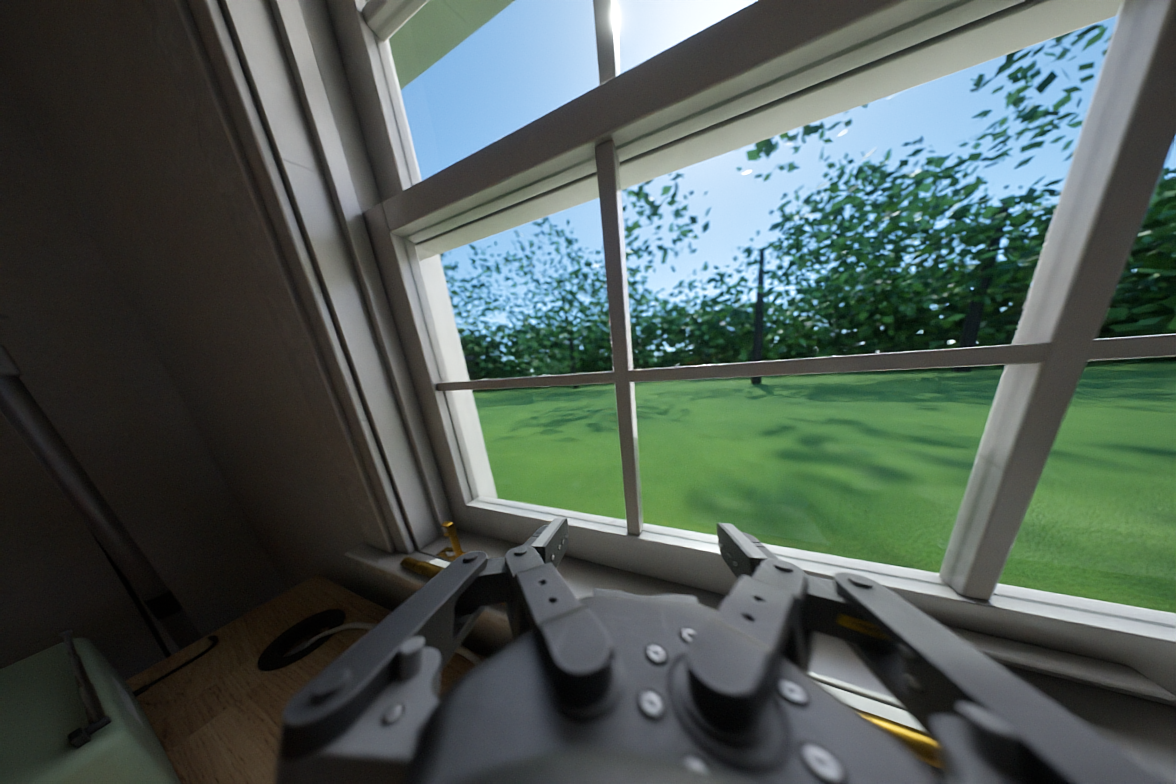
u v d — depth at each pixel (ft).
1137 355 0.430
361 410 0.986
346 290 0.928
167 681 1.040
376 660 0.174
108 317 1.641
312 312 0.891
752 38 0.477
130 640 1.698
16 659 1.410
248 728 0.877
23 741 0.624
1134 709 0.526
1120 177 0.390
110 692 0.741
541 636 0.176
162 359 1.779
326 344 0.915
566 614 0.190
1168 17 0.346
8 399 1.166
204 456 1.962
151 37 0.846
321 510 1.479
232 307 1.175
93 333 1.599
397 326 1.055
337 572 1.685
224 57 0.703
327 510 1.445
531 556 0.312
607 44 0.648
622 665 0.168
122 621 1.674
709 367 0.679
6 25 1.212
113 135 1.130
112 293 1.653
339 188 0.883
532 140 0.666
